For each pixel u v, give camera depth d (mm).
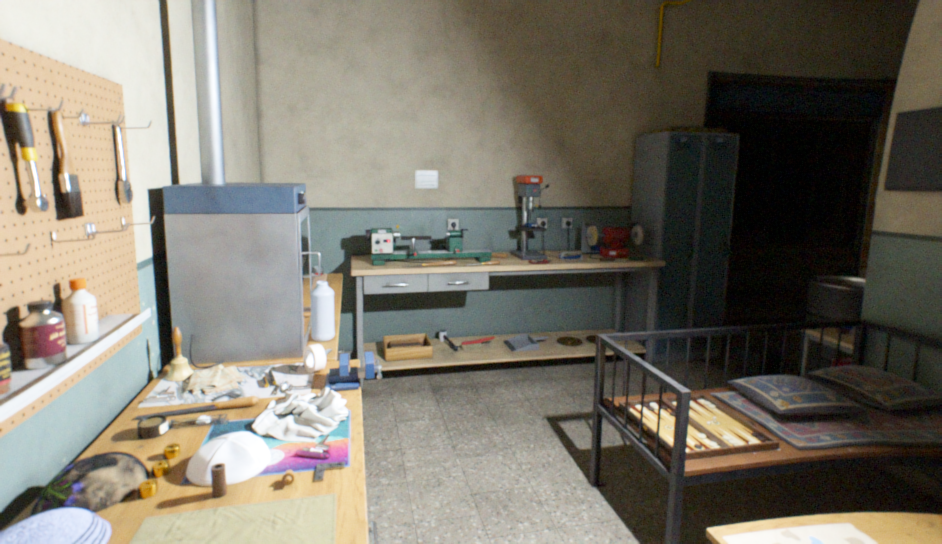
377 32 3733
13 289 957
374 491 2427
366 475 2553
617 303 4381
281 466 1135
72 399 1178
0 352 841
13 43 995
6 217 944
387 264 3545
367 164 3850
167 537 916
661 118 4308
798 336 4817
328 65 3694
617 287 4360
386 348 3620
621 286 4367
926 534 1564
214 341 1717
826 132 10064
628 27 4133
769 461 1915
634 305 4326
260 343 1750
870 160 5203
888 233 2620
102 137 1291
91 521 912
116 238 1356
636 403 2326
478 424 3071
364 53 3734
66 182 1080
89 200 1220
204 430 1286
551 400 3405
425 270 3427
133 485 1041
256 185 1749
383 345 3826
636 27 4147
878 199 2662
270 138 3681
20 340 947
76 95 1177
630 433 2161
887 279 2629
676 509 1853
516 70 3989
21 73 1005
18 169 978
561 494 2423
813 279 3877
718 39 4316
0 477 987
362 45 3724
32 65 1036
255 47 3576
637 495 2422
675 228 3959
